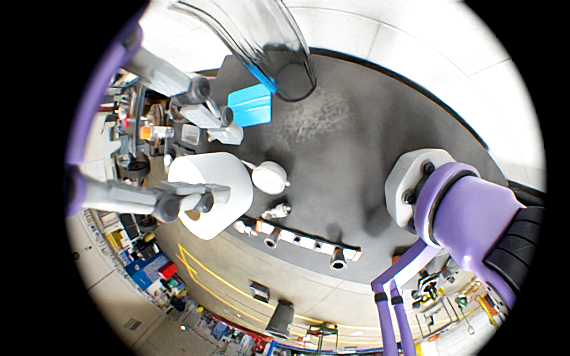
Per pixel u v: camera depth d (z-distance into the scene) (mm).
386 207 213
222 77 204
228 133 72
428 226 107
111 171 1436
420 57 126
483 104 90
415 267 137
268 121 210
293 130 211
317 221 248
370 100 172
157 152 577
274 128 216
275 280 1853
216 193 70
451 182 89
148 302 2422
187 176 154
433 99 216
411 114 161
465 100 129
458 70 85
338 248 245
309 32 185
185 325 3776
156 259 3262
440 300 1310
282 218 263
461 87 111
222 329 4762
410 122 165
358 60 238
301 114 201
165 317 3270
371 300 1620
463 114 169
